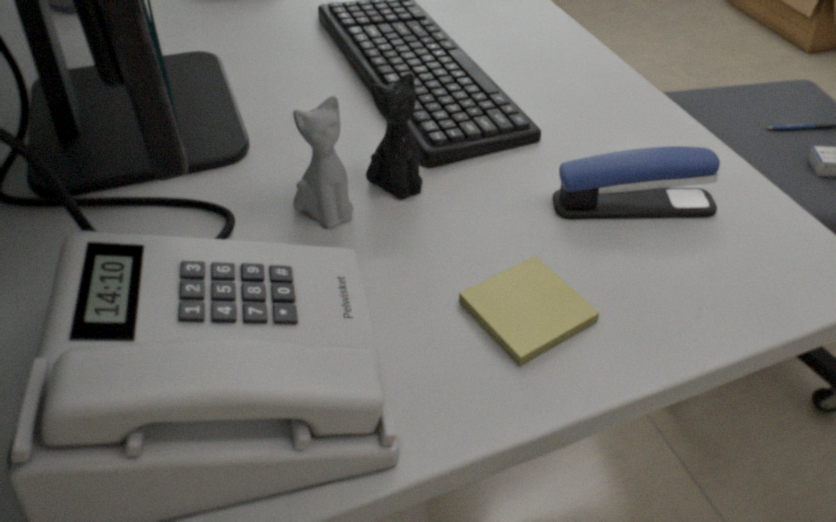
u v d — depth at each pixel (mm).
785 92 1487
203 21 978
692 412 1389
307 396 439
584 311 586
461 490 1239
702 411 1392
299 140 771
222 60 898
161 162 523
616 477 1274
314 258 591
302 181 656
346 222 672
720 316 604
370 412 457
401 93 655
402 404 520
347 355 477
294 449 448
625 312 602
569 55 958
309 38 956
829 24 2586
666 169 672
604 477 1272
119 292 501
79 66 868
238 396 421
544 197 717
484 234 669
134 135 742
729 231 691
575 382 543
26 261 611
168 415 410
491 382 539
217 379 424
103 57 552
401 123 667
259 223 664
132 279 514
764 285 636
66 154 710
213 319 505
